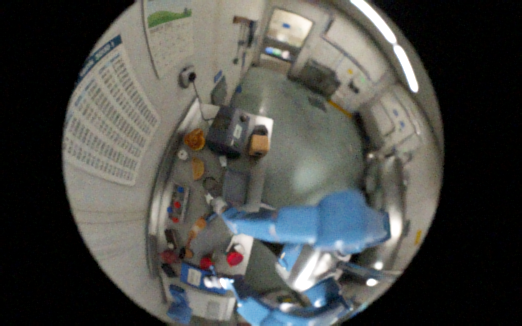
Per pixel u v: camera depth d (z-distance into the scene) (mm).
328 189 1711
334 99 2738
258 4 605
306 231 127
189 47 338
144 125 299
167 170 515
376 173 1306
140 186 316
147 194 367
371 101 2234
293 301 419
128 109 189
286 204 1479
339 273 177
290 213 167
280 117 2077
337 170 1924
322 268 199
